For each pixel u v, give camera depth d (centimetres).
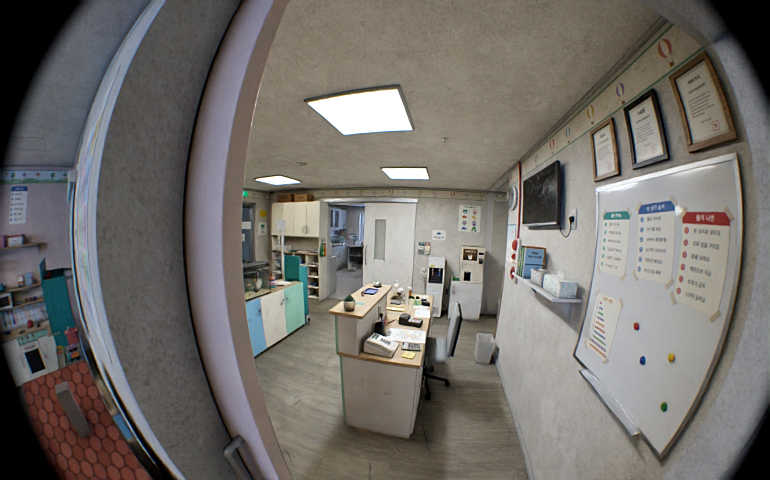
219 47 21.6
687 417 17.7
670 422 23.5
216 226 23.3
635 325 54.4
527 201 181.0
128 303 15.9
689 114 22.2
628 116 52.8
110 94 13.4
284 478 30.1
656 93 33.9
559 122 115.5
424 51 77.9
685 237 33.8
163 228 21.3
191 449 19.9
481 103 118.0
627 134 57.7
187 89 19.4
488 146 188.8
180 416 20.3
